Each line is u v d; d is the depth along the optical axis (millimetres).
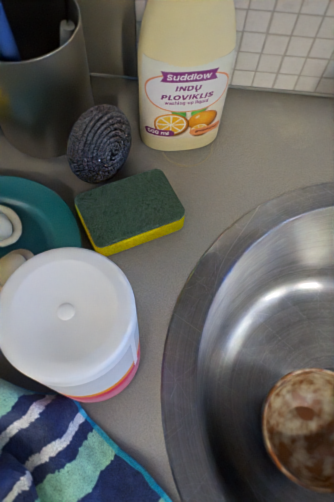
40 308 244
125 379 320
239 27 438
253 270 499
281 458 480
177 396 365
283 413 510
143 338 386
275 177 461
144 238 412
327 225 479
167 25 329
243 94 506
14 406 321
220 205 444
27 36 435
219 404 513
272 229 433
